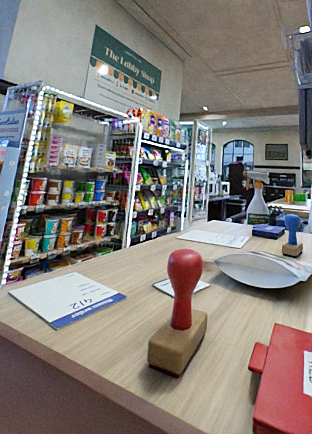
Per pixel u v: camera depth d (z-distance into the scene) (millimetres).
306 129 433
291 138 9275
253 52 4137
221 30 3581
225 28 3528
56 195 1782
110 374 166
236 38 3760
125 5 3053
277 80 5206
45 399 134
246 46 3966
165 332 184
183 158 3230
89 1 2591
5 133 1581
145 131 2531
